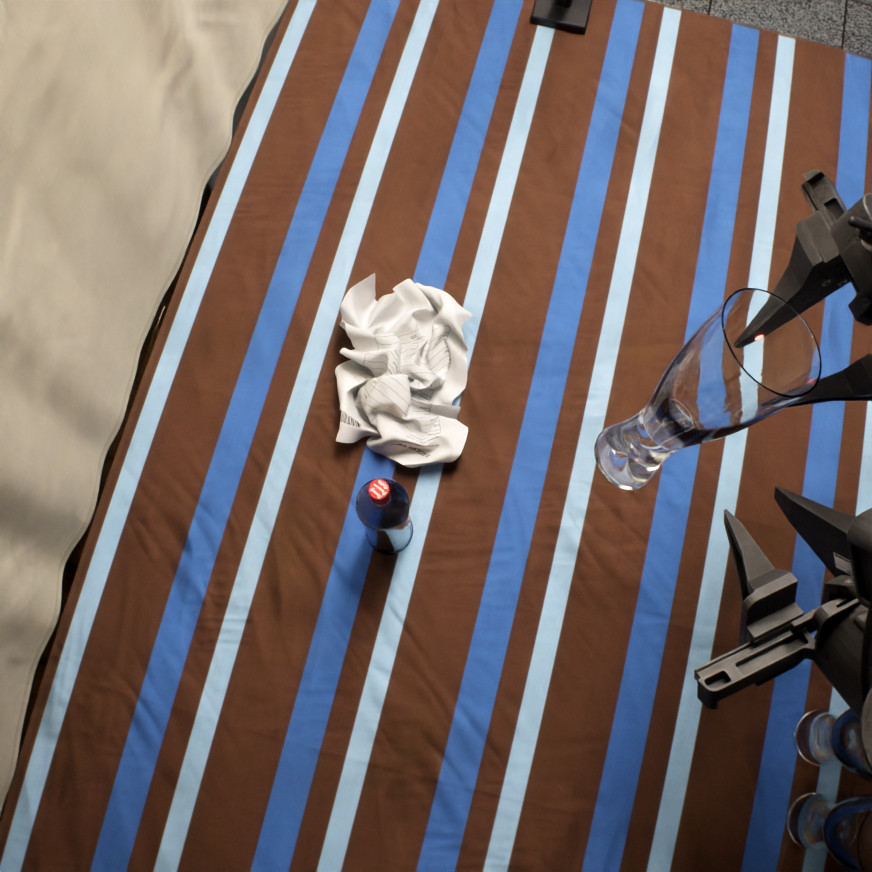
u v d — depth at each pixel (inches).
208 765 28.39
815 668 29.55
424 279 33.46
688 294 33.46
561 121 35.59
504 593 30.18
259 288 33.27
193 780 28.24
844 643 16.20
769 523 30.99
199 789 28.16
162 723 28.74
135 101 26.62
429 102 35.76
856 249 16.14
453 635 29.75
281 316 32.95
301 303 33.11
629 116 35.73
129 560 30.28
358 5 37.20
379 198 34.43
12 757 27.90
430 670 29.41
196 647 29.48
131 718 28.76
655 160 35.14
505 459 31.52
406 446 31.08
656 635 29.84
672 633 29.86
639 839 27.93
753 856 27.78
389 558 30.46
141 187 28.57
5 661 26.86
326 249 33.77
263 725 28.80
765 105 36.06
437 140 35.23
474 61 36.39
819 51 36.99
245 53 34.54
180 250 33.16
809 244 19.34
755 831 28.01
